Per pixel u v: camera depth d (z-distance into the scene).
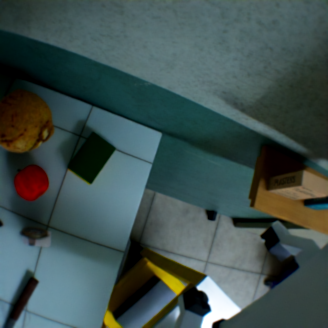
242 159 0.653
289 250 0.148
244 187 0.879
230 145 0.597
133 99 0.526
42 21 0.347
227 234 1.546
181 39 0.326
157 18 0.300
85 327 0.505
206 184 0.989
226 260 1.517
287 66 0.306
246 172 0.734
